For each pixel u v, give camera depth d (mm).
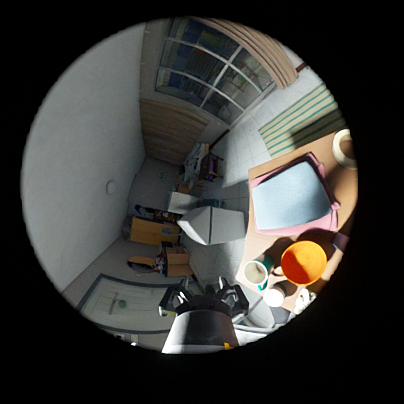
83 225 607
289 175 132
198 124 1623
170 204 1737
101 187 1071
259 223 194
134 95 882
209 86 844
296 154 136
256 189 233
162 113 1369
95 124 523
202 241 596
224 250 987
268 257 131
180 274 1243
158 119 1519
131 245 1899
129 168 2183
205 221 671
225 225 737
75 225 450
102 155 906
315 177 66
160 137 2084
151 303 444
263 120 795
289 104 331
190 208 1889
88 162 648
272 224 147
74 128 267
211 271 980
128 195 2610
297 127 339
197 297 63
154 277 1009
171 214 3371
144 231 2394
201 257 1378
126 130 1305
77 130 314
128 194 2596
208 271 1034
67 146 265
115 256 1122
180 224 783
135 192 2741
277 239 147
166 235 2424
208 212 718
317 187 59
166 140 2317
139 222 2406
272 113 620
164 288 828
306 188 84
